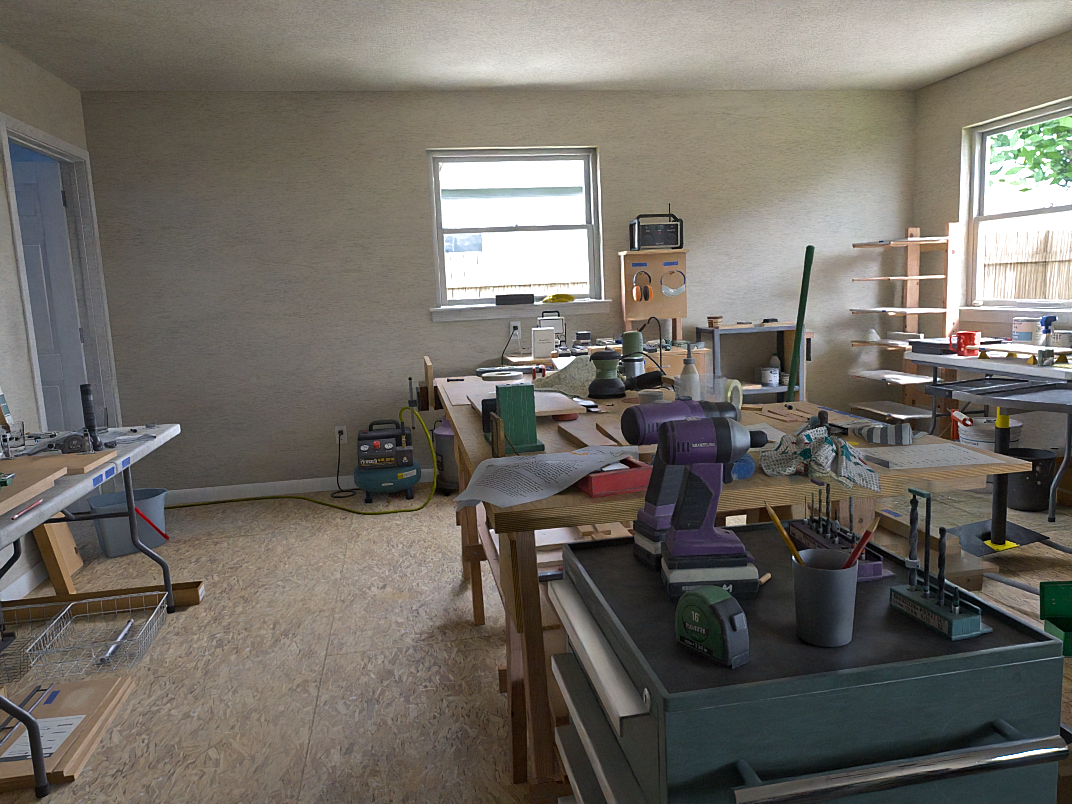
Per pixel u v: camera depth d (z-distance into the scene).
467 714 2.312
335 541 3.988
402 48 3.971
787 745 0.819
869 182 5.433
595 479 1.375
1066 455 3.750
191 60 4.012
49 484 2.176
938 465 1.737
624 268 5.059
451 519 4.278
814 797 0.760
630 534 2.881
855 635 0.925
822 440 1.497
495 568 2.595
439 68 4.360
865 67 4.751
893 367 5.657
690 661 0.880
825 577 0.879
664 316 5.150
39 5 3.192
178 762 2.136
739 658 0.862
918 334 5.019
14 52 3.719
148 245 4.665
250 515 4.536
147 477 4.839
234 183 4.704
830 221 5.420
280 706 2.404
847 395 5.620
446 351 5.065
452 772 2.037
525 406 1.787
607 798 0.916
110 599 3.173
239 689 2.521
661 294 5.127
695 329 5.349
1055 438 4.451
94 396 4.644
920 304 5.518
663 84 4.943
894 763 0.785
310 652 2.759
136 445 2.770
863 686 0.826
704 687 0.823
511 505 1.355
